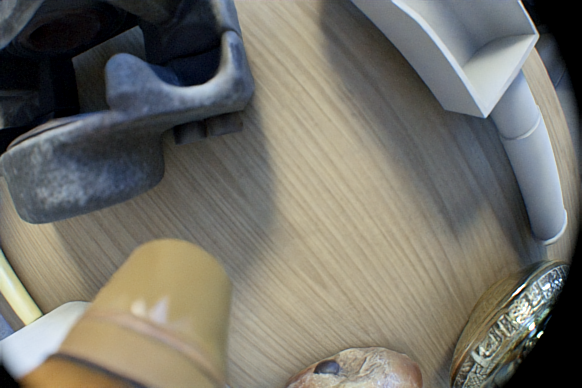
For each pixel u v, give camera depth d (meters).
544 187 0.096
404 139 0.137
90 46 0.142
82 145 0.081
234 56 0.099
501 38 0.100
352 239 0.149
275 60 0.139
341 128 0.140
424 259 0.146
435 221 0.141
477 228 0.138
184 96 0.091
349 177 0.144
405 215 0.143
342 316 0.159
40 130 0.078
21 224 0.186
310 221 0.151
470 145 0.131
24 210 0.080
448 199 0.138
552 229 0.102
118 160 0.093
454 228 0.140
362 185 0.144
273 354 0.170
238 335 0.170
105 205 0.092
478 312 0.118
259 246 0.157
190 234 0.161
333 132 0.141
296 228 0.152
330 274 0.154
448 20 0.115
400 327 0.155
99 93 0.154
